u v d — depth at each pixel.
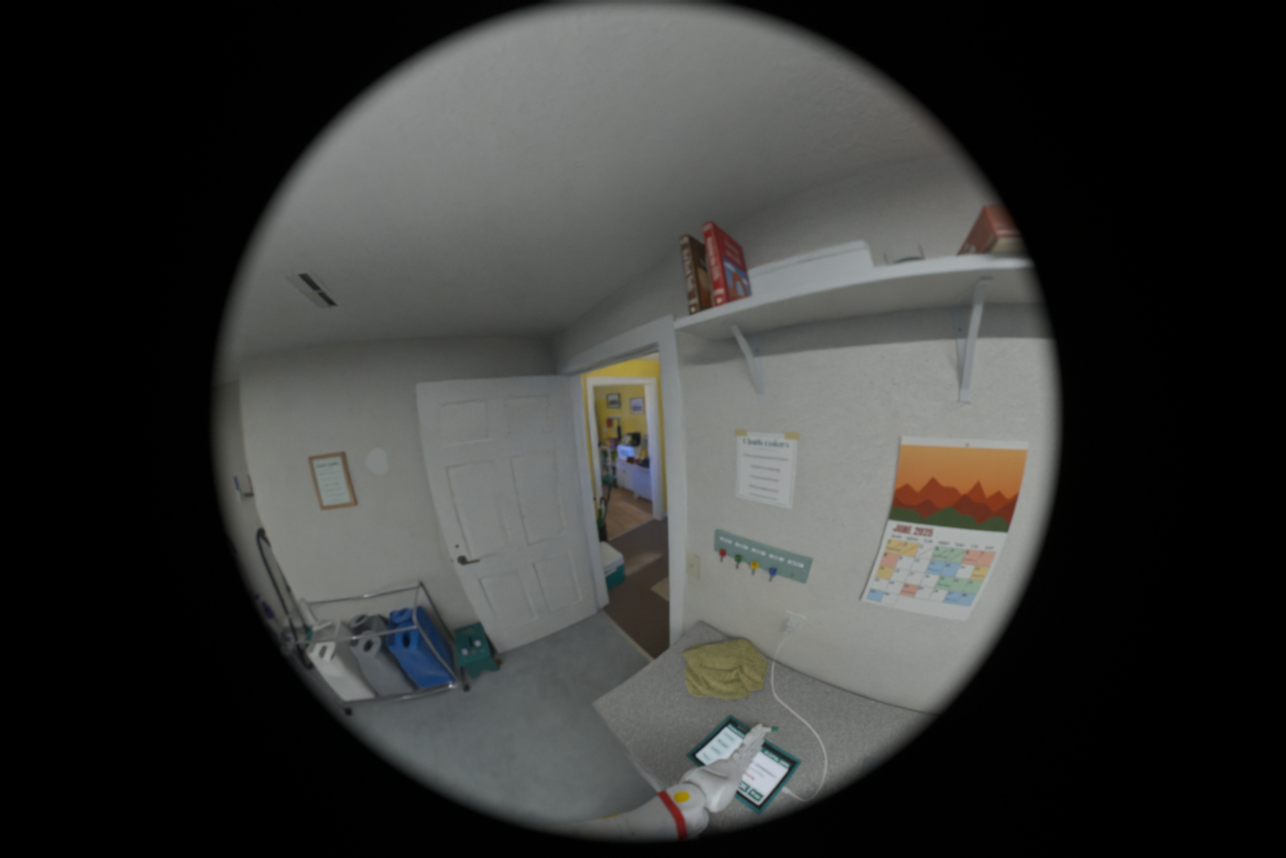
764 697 0.372
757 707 0.345
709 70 0.121
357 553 0.766
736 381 0.622
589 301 1.097
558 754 0.472
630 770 0.410
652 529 3.088
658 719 0.366
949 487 0.220
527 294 0.919
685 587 0.842
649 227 0.571
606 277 0.870
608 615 1.629
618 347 1.001
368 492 0.878
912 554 0.265
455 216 0.378
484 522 1.184
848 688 0.287
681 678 0.507
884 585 0.302
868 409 0.367
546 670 1.051
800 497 0.501
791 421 0.512
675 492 0.827
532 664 1.083
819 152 0.229
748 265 0.532
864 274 0.218
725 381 0.649
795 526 0.510
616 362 1.139
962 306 0.172
